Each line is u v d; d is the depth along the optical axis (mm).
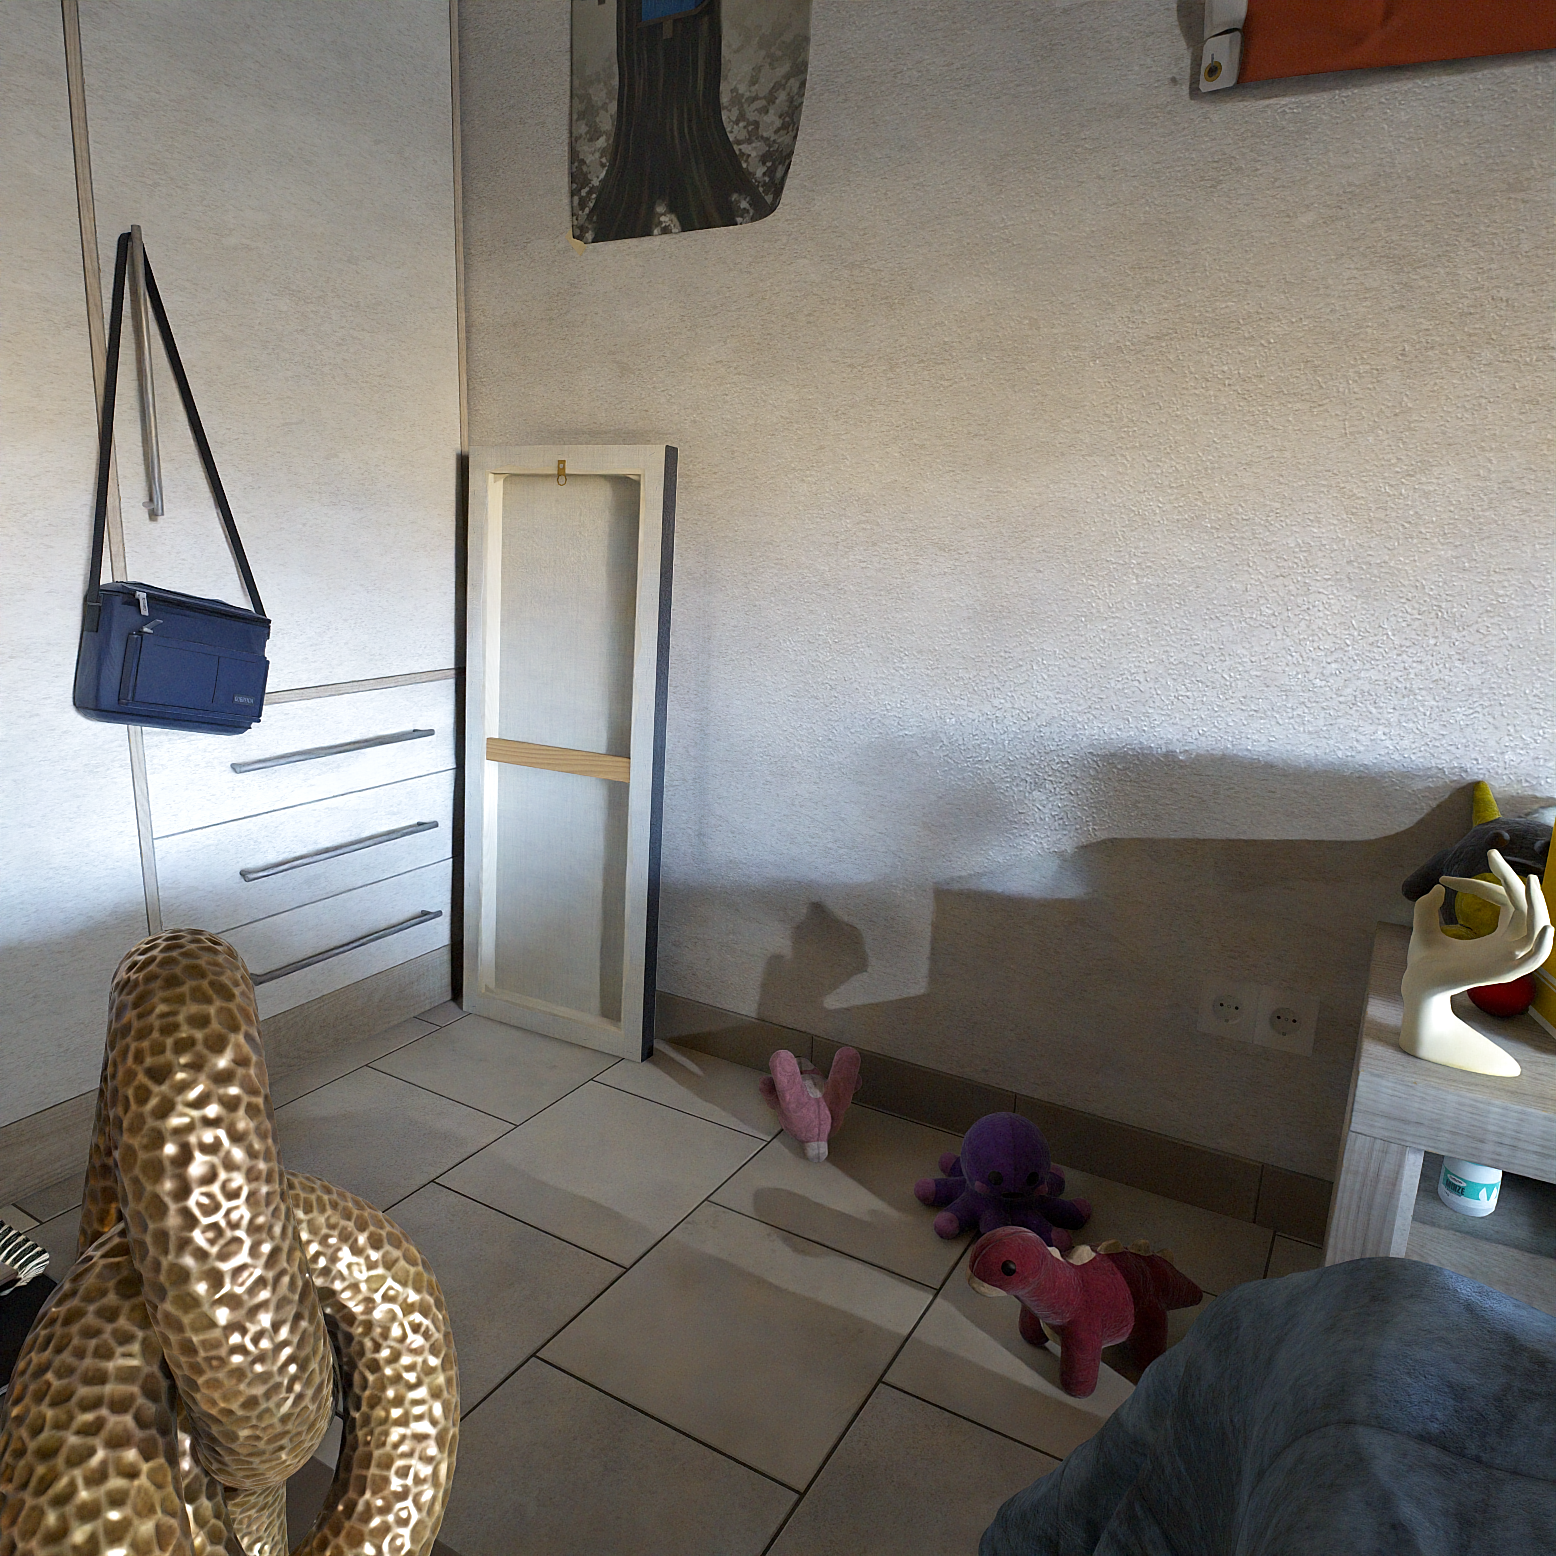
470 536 1896
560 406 1833
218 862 1629
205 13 1434
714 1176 1556
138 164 1390
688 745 1824
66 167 1318
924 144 1453
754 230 1599
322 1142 1606
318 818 1773
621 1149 1615
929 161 1454
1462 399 1206
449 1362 335
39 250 1306
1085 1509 781
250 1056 257
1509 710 1236
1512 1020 1057
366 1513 304
